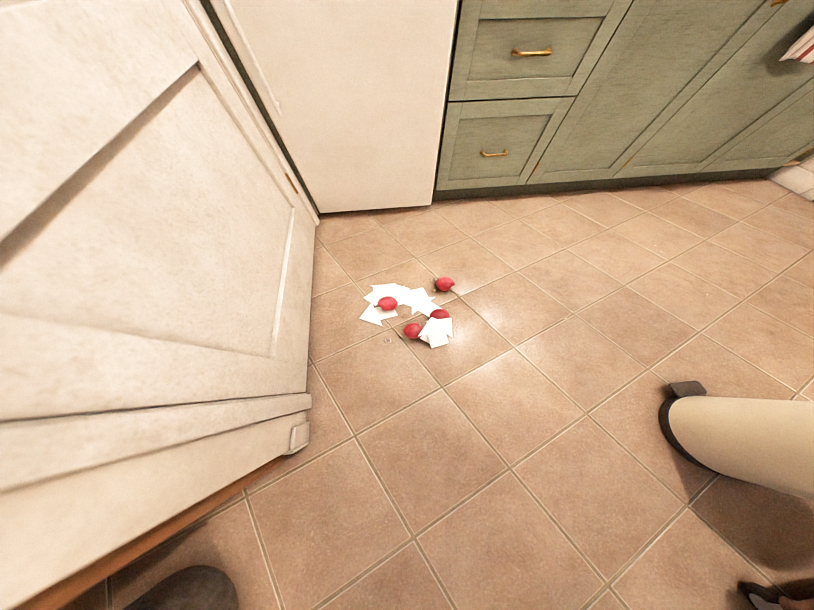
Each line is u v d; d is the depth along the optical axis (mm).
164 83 363
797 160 1165
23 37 214
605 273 917
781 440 427
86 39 266
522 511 535
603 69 681
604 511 535
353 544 506
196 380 329
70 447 189
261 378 476
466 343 757
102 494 213
